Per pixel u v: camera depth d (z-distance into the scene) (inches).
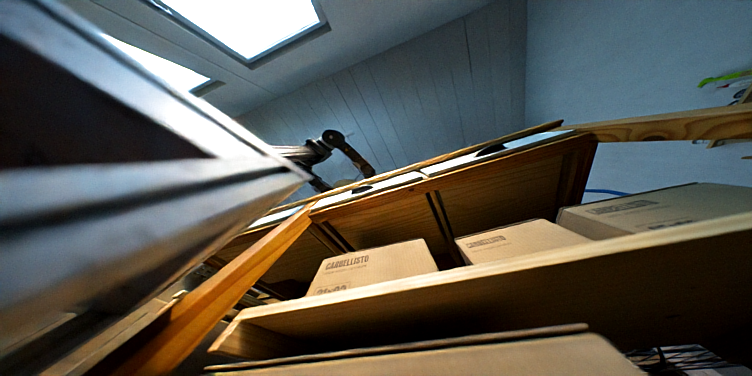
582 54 63.65
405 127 100.46
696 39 42.83
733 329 11.59
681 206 8.78
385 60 81.61
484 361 4.33
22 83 2.54
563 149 15.06
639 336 12.17
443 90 89.94
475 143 107.73
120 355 6.08
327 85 86.81
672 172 56.96
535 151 15.12
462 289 7.16
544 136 16.14
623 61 55.38
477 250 11.15
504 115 98.37
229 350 7.77
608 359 3.74
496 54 81.76
